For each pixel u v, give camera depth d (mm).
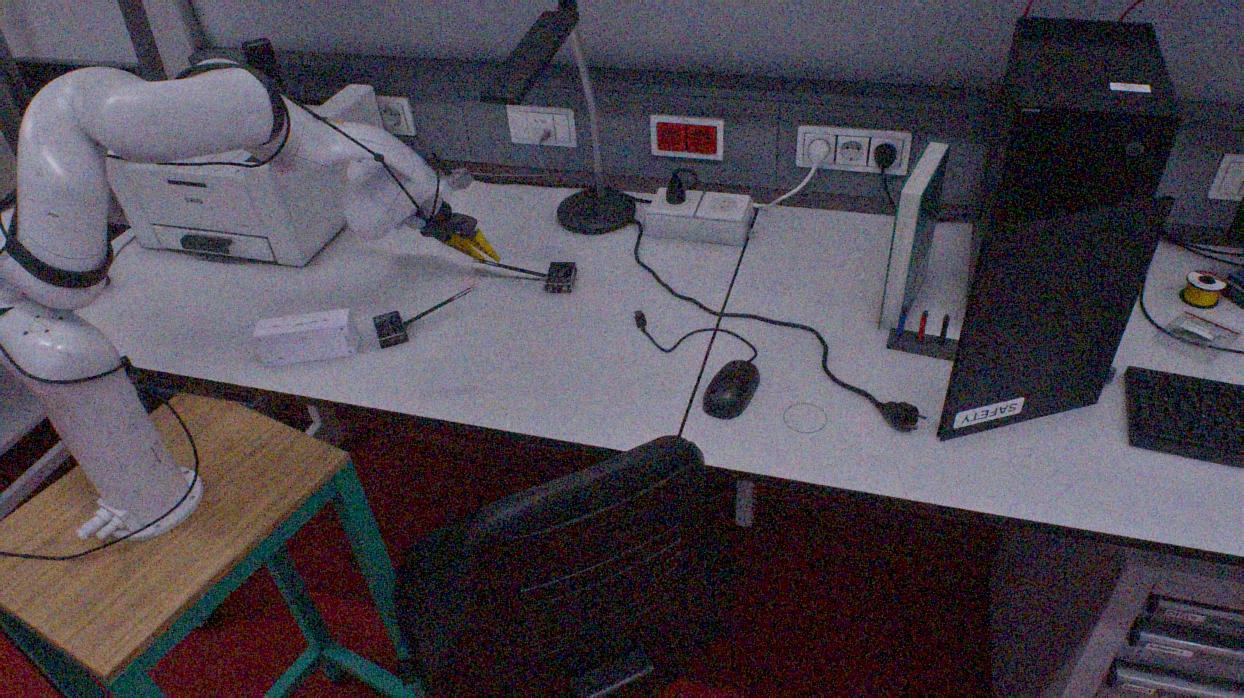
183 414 1314
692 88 1523
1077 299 1017
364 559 1348
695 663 1867
